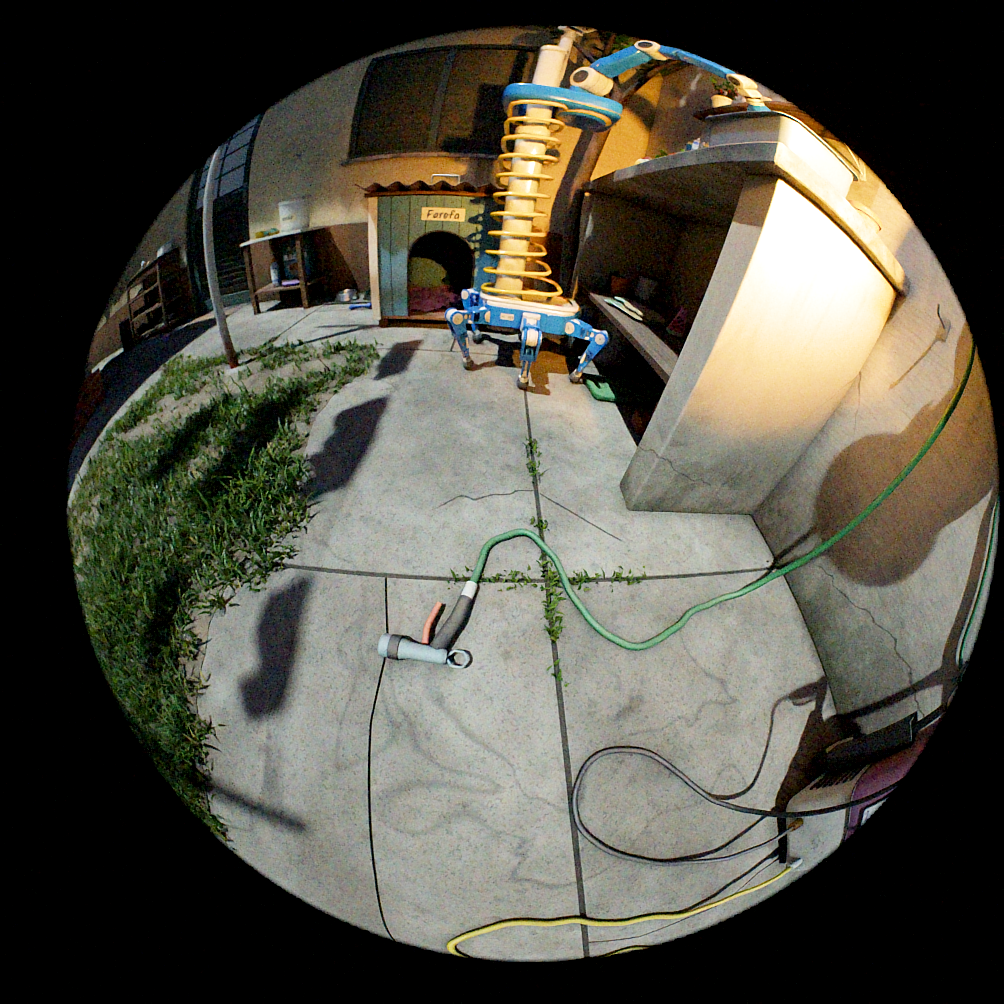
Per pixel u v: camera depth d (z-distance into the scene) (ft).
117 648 0.739
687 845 0.963
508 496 2.554
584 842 1.011
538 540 2.229
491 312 3.475
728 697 1.632
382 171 4.350
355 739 1.209
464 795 1.134
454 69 2.595
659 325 3.326
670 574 2.274
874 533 1.553
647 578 2.238
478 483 2.598
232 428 2.460
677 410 1.972
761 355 1.594
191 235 3.527
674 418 2.008
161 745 0.573
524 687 1.584
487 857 0.910
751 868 0.722
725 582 2.286
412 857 0.835
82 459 1.433
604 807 1.157
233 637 1.343
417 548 2.081
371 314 5.247
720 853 0.882
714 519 2.782
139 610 1.092
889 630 1.265
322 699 1.300
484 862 0.887
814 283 1.196
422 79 2.684
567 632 1.852
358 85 2.234
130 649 0.843
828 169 0.634
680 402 1.936
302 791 0.917
